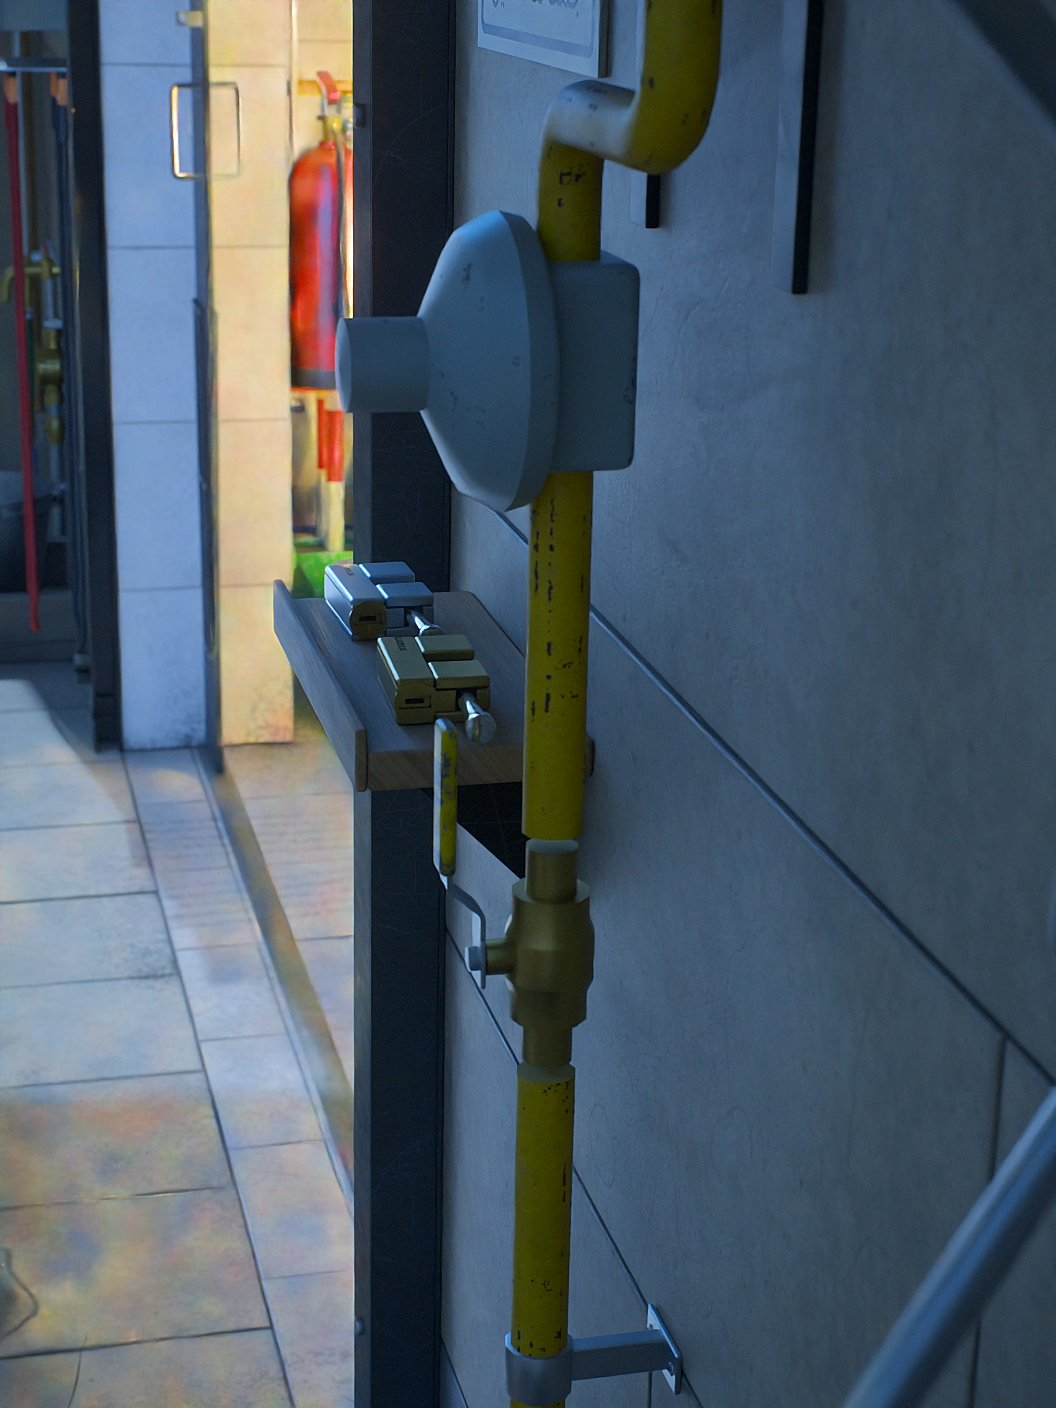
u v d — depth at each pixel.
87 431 4.109
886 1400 0.446
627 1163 1.149
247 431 4.118
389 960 1.538
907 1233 0.810
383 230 1.393
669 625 1.034
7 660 4.715
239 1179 2.836
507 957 1.011
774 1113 0.936
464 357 0.897
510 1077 1.384
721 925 0.987
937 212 0.740
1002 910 0.722
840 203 0.817
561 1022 1.015
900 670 0.788
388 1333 1.624
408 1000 1.550
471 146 1.347
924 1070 0.788
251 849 3.809
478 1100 1.474
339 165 4.033
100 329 4.062
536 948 1.002
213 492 3.962
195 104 3.871
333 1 4.622
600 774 1.157
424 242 1.401
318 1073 3.088
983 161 0.706
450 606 1.375
